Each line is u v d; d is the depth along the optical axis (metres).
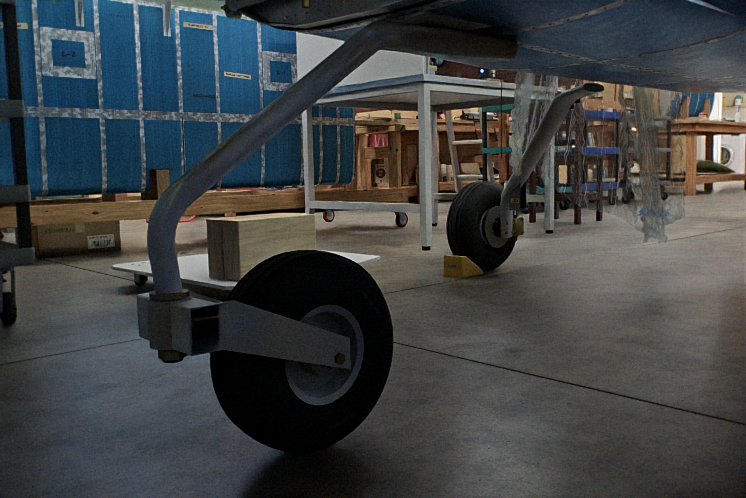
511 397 1.236
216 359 0.933
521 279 2.500
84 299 2.295
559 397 1.230
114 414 1.193
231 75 3.903
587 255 3.106
